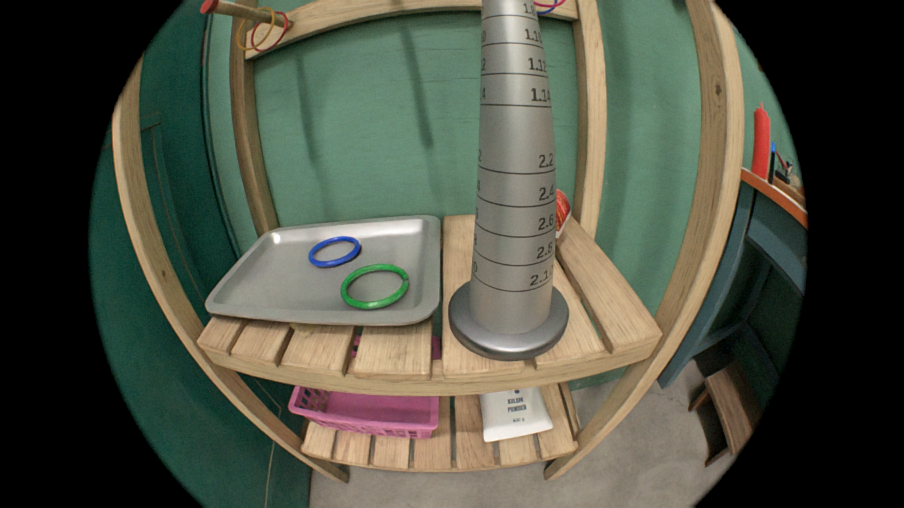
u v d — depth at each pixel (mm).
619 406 273
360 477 534
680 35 264
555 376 225
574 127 393
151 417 118
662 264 527
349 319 231
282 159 408
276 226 455
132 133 102
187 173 311
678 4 217
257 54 284
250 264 341
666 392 633
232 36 247
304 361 210
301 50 318
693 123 361
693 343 537
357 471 552
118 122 73
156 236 168
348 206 455
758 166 270
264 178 410
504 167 166
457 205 458
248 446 328
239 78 293
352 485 506
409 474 557
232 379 269
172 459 110
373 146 408
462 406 480
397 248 374
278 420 347
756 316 506
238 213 451
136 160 120
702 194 154
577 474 491
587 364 220
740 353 564
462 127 398
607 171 427
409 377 206
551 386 496
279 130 382
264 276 328
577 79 349
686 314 188
